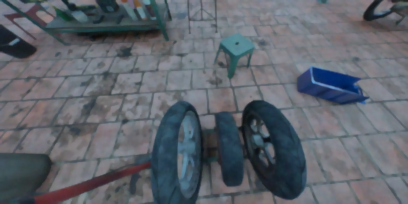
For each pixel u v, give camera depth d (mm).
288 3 1794
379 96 937
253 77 1029
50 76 1012
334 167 681
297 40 1310
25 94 918
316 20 1538
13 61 1102
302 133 780
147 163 610
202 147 671
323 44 1278
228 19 1531
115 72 1041
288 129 337
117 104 878
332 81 931
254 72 1057
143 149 721
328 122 821
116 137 757
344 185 637
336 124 814
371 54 1199
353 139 763
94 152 709
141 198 602
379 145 746
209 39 1304
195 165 559
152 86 966
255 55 1174
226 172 376
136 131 777
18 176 540
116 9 1226
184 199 314
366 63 1130
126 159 692
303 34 1375
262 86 976
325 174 664
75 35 1319
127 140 747
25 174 562
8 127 782
